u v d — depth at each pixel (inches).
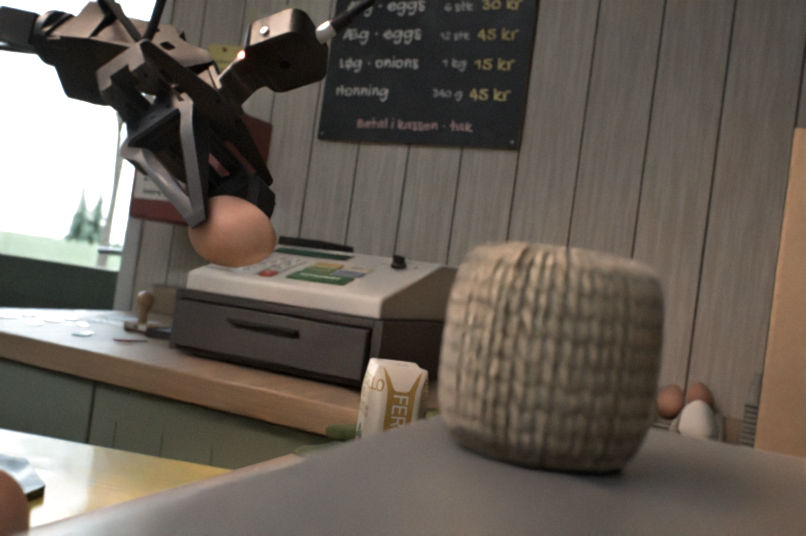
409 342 43.46
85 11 23.26
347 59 65.01
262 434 37.61
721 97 52.77
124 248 74.19
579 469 9.46
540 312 9.26
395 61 63.05
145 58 17.81
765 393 20.06
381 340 40.01
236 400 37.70
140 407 40.99
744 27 52.49
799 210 20.03
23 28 23.25
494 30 59.57
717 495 9.42
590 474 9.64
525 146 58.43
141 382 40.33
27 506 12.72
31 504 24.57
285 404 36.50
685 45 54.04
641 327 9.46
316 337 41.02
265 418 36.91
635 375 9.43
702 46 53.55
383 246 62.90
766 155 51.31
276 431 37.28
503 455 9.55
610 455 9.45
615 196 55.30
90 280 84.65
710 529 7.83
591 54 56.81
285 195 67.34
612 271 9.46
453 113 60.51
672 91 54.17
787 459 12.80
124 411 41.44
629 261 9.72
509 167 58.84
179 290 45.81
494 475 8.91
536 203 57.73
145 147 18.28
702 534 7.61
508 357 9.37
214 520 6.13
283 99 68.19
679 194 53.46
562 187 56.98
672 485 9.65
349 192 64.63
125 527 5.72
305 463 8.30
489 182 59.43
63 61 23.47
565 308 9.27
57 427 43.44
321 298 41.99
